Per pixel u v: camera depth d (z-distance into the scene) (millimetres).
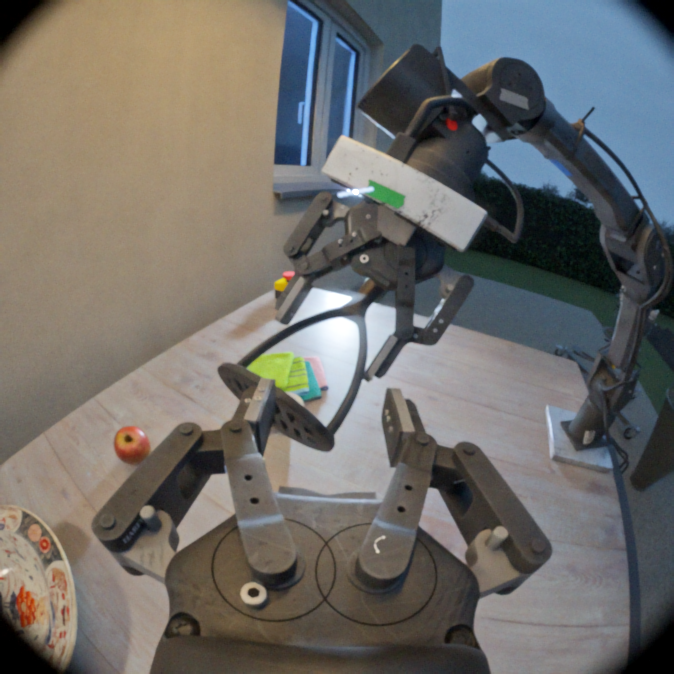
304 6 846
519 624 201
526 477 407
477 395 597
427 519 354
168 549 61
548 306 3333
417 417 133
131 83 413
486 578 60
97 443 387
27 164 294
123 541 55
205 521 322
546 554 58
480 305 3088
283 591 53
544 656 151
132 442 352
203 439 103
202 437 102
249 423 115
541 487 386
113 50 327
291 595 52
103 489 319
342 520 76
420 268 210
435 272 211
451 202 137
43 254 394
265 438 129
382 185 145
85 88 326
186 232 745
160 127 541
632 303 310
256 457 89
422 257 210
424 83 174
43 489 275
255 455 90
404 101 178
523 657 159
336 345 732
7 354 351
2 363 341
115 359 629
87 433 398
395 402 137
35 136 283
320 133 1362
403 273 205
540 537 65
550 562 268
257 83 747
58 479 302
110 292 577
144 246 633
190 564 55
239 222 930
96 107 373
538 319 2926
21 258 348
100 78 342
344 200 1605
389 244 213
